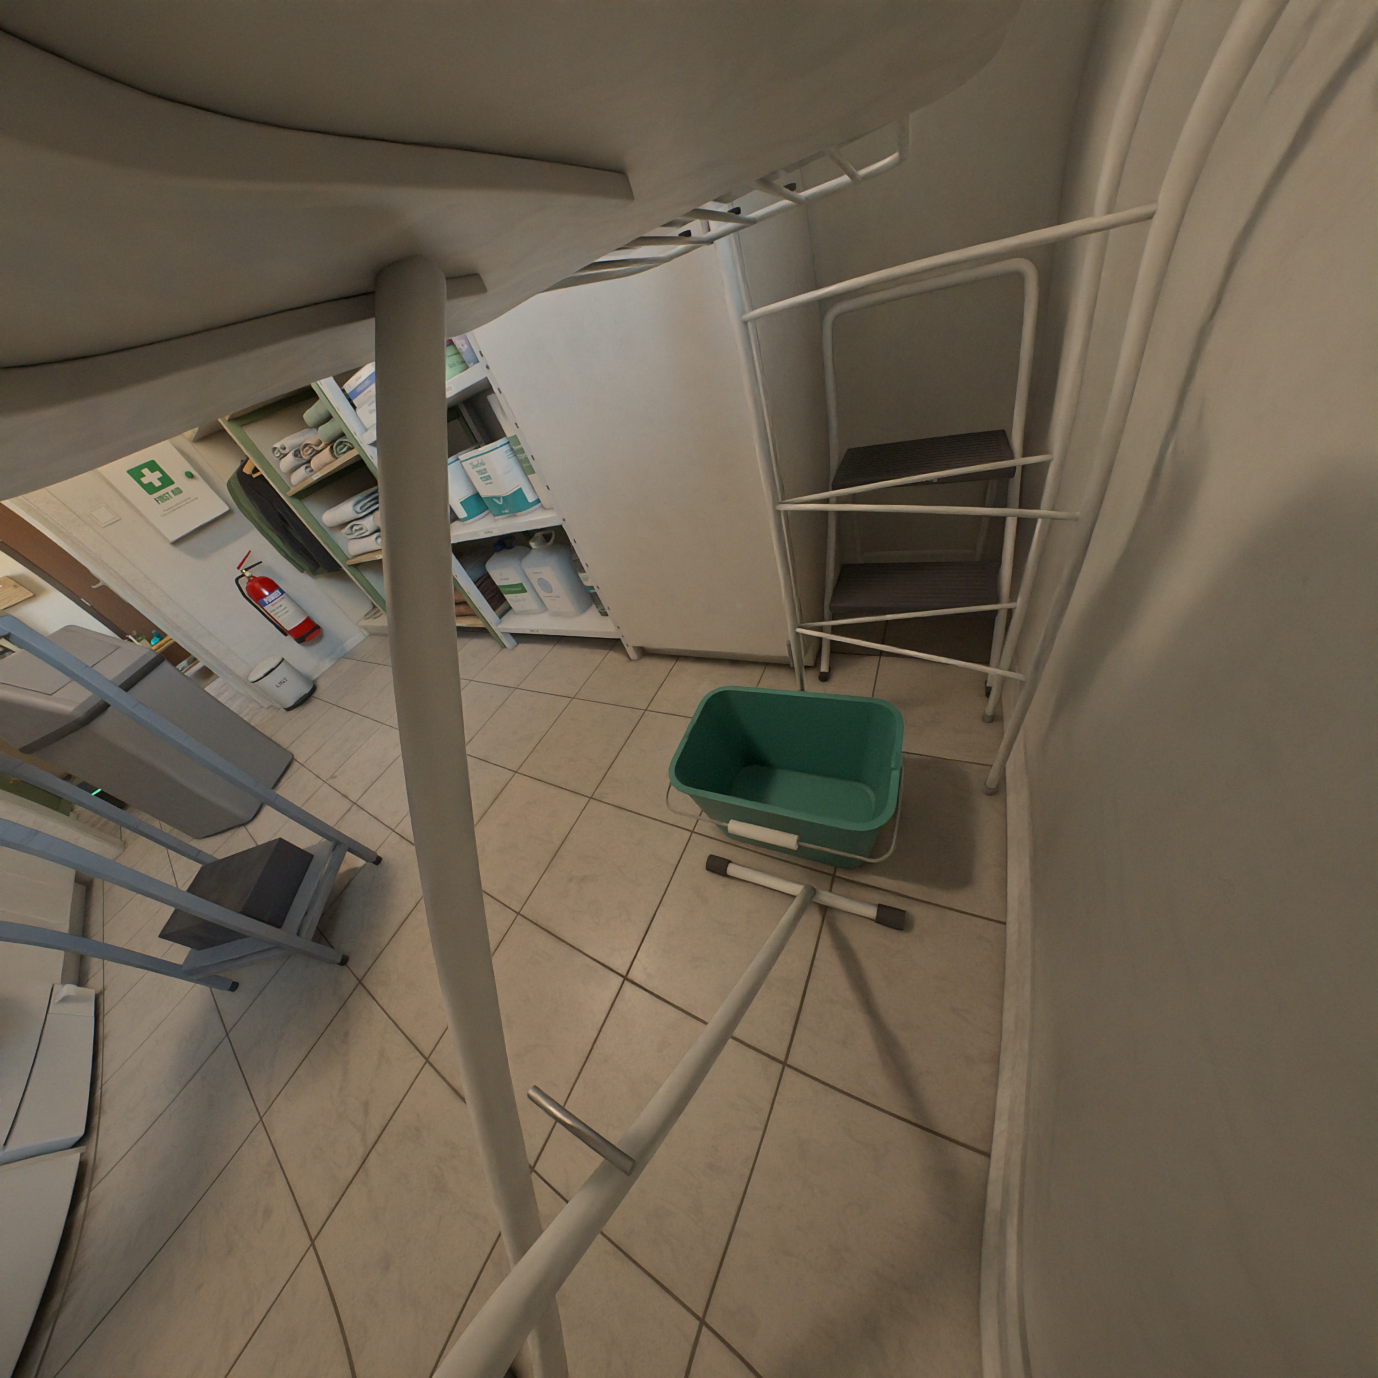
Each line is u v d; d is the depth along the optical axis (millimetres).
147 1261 547
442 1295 442
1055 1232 286
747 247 531
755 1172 468
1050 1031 402
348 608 2378
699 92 85
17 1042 781
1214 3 281
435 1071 663
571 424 816
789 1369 339
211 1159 626
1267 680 199
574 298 636
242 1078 728
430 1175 547
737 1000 374
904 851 706
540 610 1590
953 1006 531
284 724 1964
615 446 813
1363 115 177
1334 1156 139
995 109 546
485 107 66
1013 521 748
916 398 915
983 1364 310
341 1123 628
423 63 52
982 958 559
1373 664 145
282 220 70
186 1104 712
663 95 82
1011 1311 307
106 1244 580
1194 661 271
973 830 690
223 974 942
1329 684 162
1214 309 248
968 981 545
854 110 121
